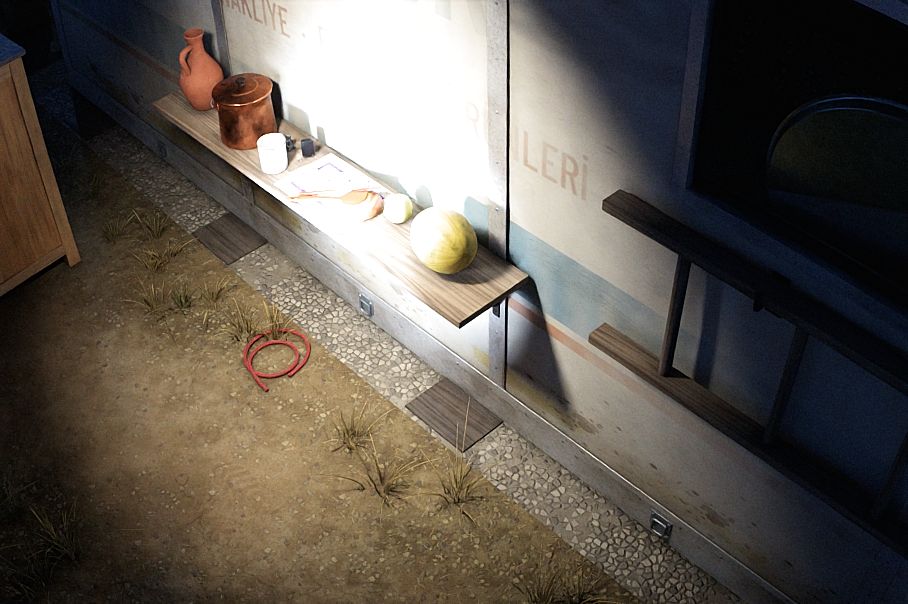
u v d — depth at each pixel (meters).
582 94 2.063
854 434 1.945
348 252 3.214
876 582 2.088
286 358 3.201
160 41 3.512
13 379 3.152
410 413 3.028
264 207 3.533
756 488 2.273
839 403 1.939
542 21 2.038
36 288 3.478
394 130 2.662
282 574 2.624
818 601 2.290
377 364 3.175
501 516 2.750
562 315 2.525
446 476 2.854
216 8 3.049
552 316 2.559
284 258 3.553
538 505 2.774
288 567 2.640
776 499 2.234
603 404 2.578
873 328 1.778
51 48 4.837
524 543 2.684
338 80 2.740
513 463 2.883
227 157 2.936
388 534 2.715
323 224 2.690
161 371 3.170
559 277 2.456
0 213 3.203
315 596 2.574
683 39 1.783
